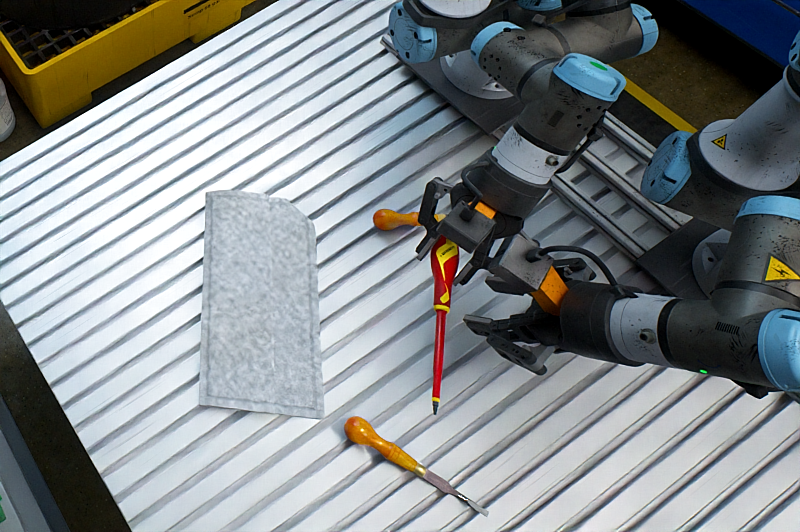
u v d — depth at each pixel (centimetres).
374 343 98.8
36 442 176.1
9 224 115.9
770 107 74.4
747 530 83.5
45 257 112.2
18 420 179.4
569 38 85.1
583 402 91.6
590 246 101.6
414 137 114.1
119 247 111.3
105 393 100.2
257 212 109.5
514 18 99.5
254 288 103.8
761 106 75.6
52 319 106.8
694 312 64.3
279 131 118.0
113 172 118.7
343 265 105.0
